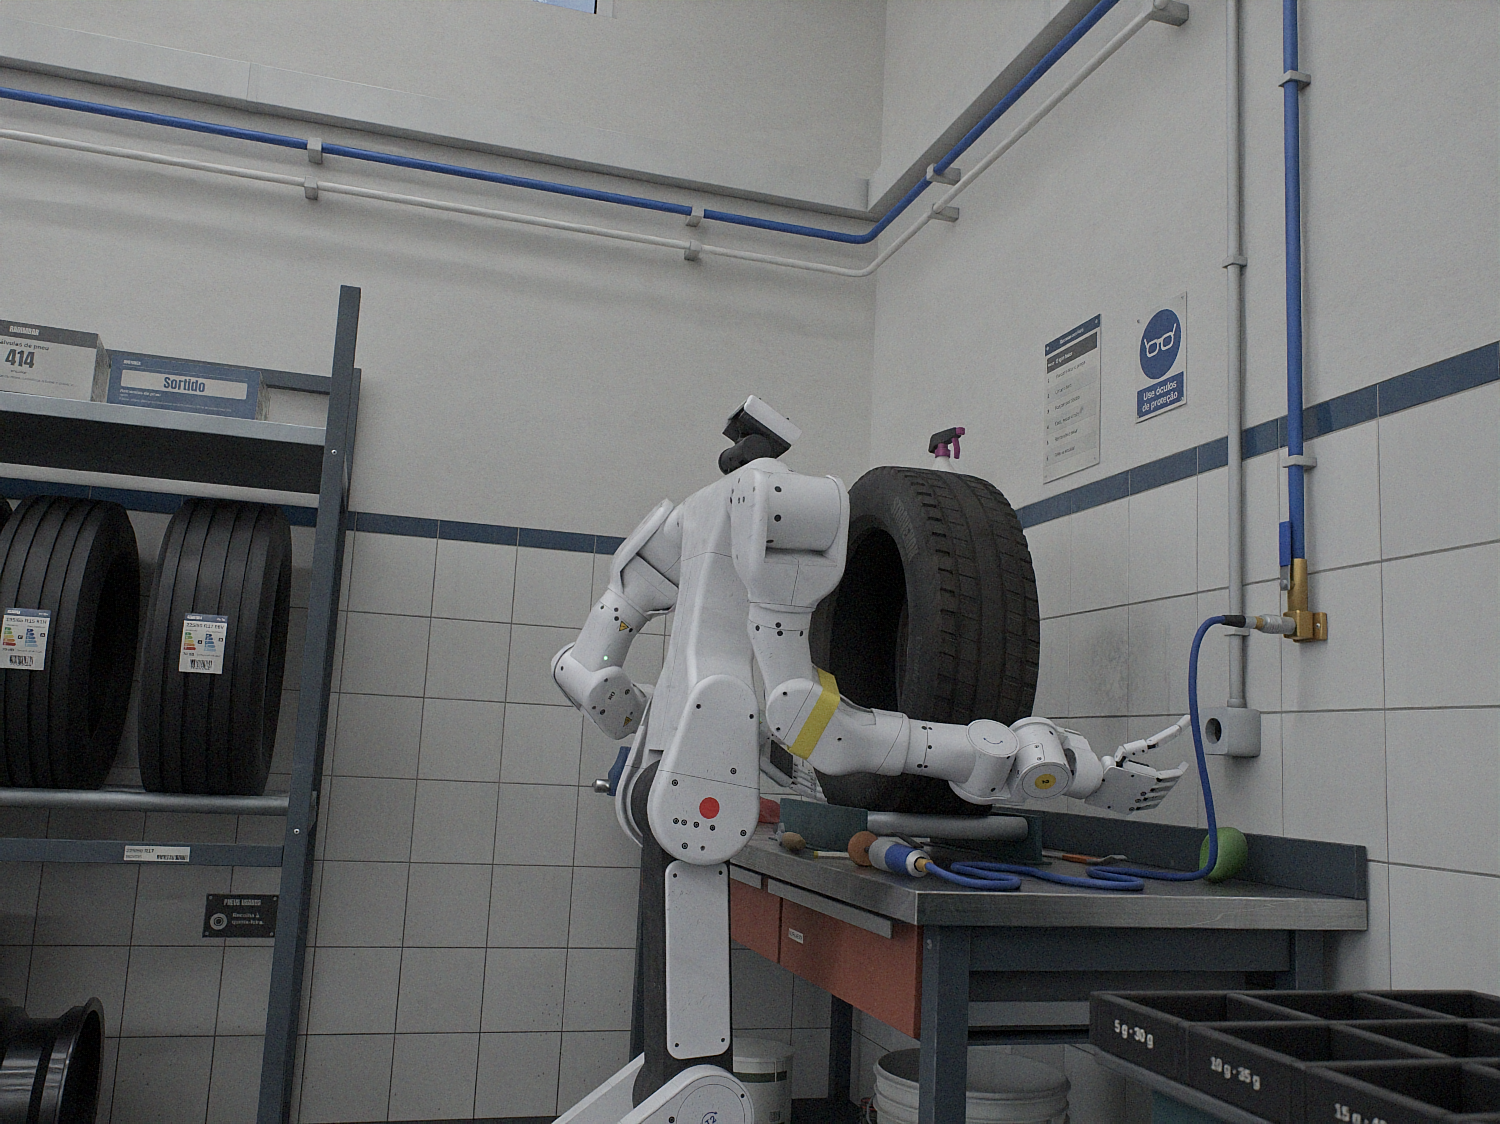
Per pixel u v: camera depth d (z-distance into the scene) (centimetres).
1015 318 281.2
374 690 312.2
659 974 178.7
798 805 222.8
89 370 253.7
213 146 317.2
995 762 176.1
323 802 305.6
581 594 330.0
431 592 319.1
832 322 360.5
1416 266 170.9
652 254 347.4
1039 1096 186.8
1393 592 169.7
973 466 294.8
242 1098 292.6
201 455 270.9
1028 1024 162.4
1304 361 190.3
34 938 284.6
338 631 311.5
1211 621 178.0
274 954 238.5
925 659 191.8
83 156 308.0
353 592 313.6
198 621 241.2
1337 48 189.5
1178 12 226.6
